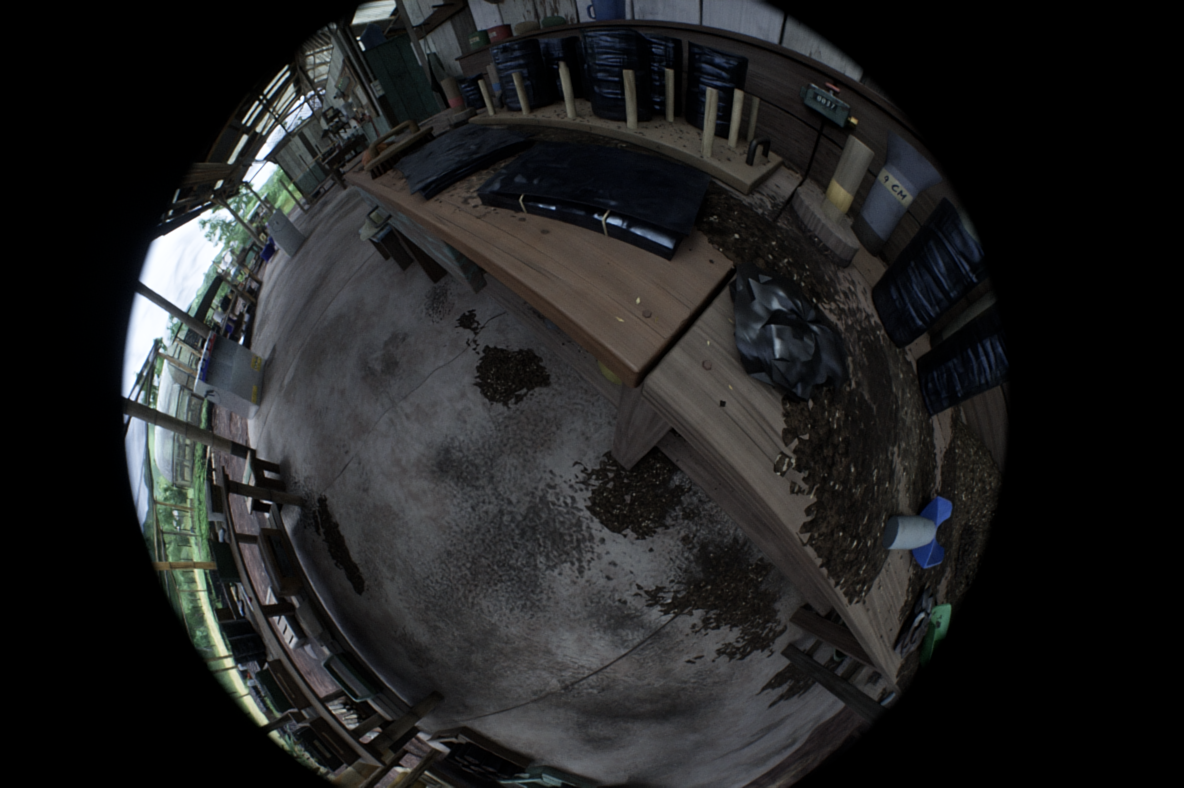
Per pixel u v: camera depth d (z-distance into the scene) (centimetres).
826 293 16.0
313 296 138.3
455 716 57.7
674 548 77.6
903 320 9.9
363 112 91.9
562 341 78.4
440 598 79.7
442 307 110.5
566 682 65.7
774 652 53.9
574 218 18.9
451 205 23.1
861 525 10.3
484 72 36.8
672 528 79.5
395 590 81.2
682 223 15.5
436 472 92.4
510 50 13.4
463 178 24.7
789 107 10.8
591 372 75.1
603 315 17.3
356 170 43.7
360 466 96.5
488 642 73.5
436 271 110.5
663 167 17.8
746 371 14.8
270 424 114.8
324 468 98.8
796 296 12.8
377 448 97.5
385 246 101.9
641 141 22.6
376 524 89.3
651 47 10.1
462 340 104.5
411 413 99.4
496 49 12.8
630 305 17.3
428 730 50.3
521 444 91.7
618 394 72.8
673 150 21.1
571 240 19.3
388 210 39.5
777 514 13.0
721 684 54.1
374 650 70.9
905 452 10.4
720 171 19.4
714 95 10.5
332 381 110.7
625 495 84.1
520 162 19.8
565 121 25.2
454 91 25.2
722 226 18.4
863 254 17.0
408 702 59.1
